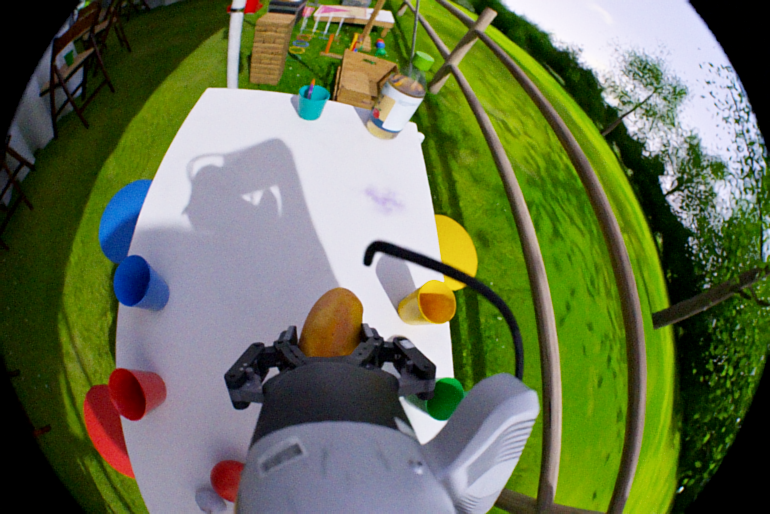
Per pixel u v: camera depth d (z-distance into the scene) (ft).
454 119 5.971
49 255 1.143
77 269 1.509
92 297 1.556
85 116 1.806
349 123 1.825
